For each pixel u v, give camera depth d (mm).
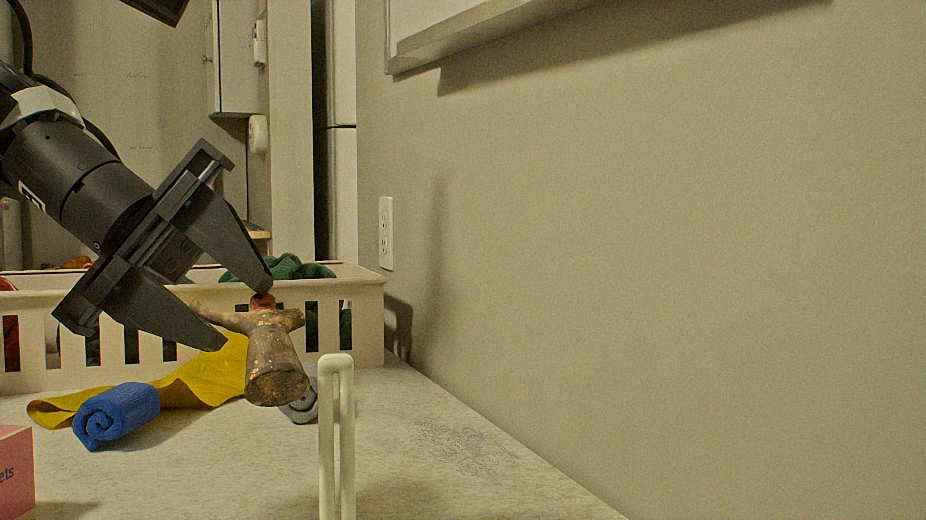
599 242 832
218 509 803
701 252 683
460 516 785
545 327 947
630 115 773
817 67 563
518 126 996
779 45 595
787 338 596
